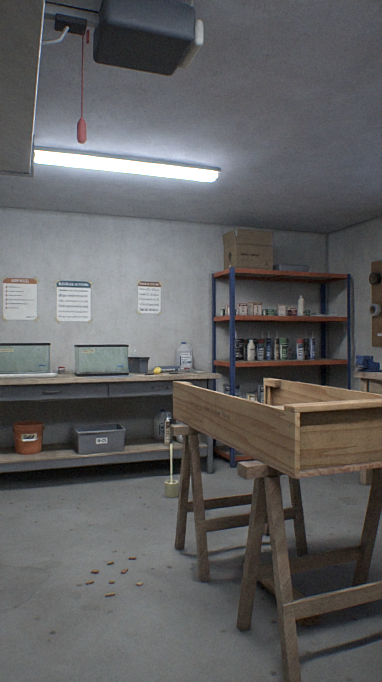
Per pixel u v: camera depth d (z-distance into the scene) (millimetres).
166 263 4609
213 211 4311
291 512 2483
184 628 1882
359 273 4732
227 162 3103
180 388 2532
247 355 4556
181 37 1526
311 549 2603
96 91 2187
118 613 1989
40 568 2386
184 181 3482
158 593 2153
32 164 2654
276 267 4606
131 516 3119
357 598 1655
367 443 1613
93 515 3134
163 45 1565
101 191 3705
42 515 3126
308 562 1919
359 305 4735
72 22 1497
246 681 1572
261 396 4530
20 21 1338
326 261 5222
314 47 1845
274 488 1648
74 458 3755
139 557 2521
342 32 1747
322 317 4651
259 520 1757
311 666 1642
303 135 2679
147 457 3953
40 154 2829
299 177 3391
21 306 4162
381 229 4434
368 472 3750
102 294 4403
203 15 1659
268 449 1645
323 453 1553
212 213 4380
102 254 4403
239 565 2426
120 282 4459
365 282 4650
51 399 3699
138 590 2180
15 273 4148
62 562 2456
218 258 4792
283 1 1583
